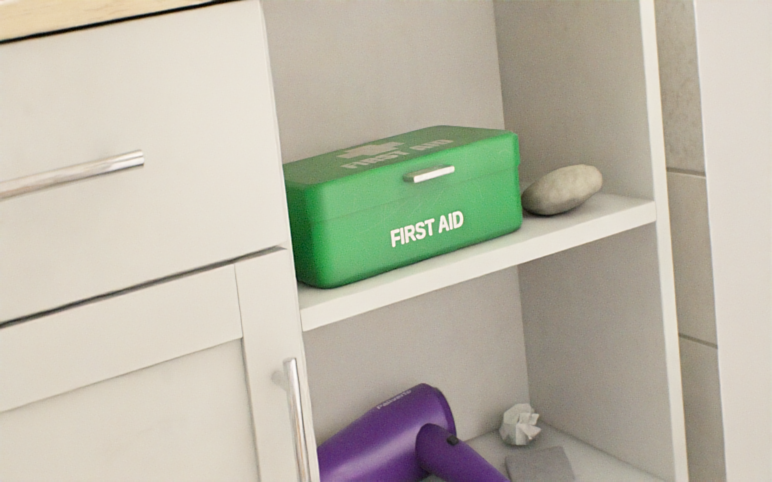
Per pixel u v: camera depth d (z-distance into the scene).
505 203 1.170
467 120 1.428
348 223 1.091
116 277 0.953
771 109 0.577
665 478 1.267
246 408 1.020
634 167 1.231
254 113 0.993
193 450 1.002
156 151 0.959
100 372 0.954
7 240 0.914
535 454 1.353
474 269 1.121
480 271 1.124
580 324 1.369
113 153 0.944
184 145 0.969
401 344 1.414
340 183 1.082
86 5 0.916
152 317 0.969
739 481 0.642
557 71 1.330
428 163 1.123
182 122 0.966
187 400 0.996
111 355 0.957
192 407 0.999
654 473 1.284
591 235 1.177
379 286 1.079
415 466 1.325
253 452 1.026
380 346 1.402
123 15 0.930
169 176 0.965
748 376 0.622
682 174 1.307
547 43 1.339
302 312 1.047
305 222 1.095
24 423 0.939
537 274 1.437
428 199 1.129
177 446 0.996
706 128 0.621
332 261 1.087
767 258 0.596
